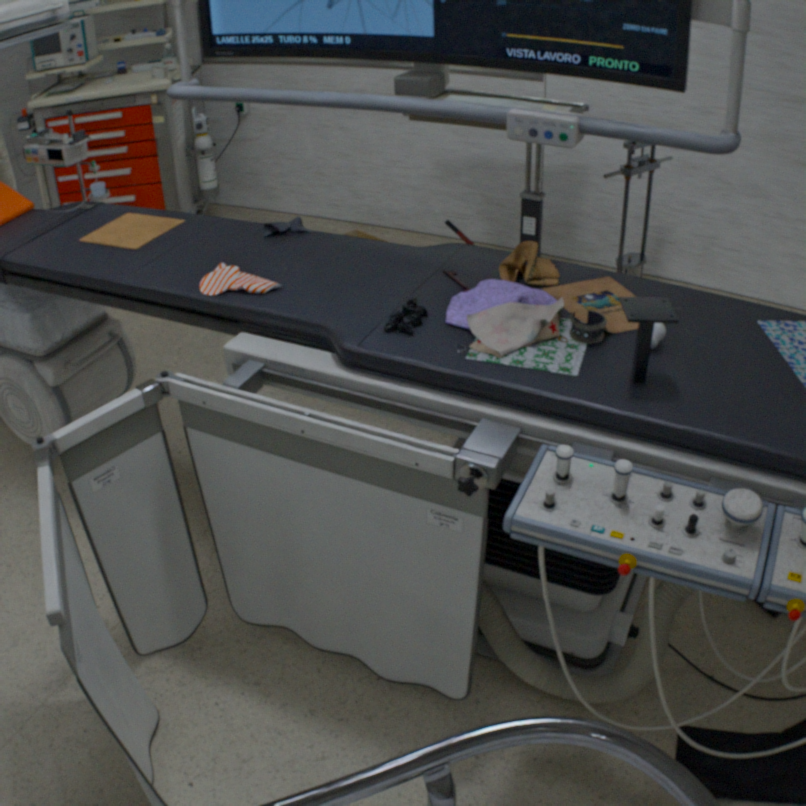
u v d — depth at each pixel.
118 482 1.766
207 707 1.947
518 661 1.922
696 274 3.680
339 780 0.560
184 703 1.955
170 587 2.009
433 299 1.839
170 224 2.294
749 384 1.522
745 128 3.186
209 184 4.292
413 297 1.849
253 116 4.309
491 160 3.848
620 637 2.007
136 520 1.847
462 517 1.575
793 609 1.158
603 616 2.015
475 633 1.750
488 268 1.968
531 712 1.916
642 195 3.594
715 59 3.078
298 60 4.005
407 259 2.022
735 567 1.233
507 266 1.908
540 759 1.799
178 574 2.026
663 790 1.694
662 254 3.708
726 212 3.442
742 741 1.776
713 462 1.418
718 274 3.625
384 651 1.931
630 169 2.943
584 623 2.000
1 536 2.473
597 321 1.680
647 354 1.496
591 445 1.501
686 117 3.288
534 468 1.442
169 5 4.116
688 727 1.834
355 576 1.841
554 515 1.359
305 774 1.785
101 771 1.768
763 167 3.242
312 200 4.454
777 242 3.397
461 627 1.768
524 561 1.986
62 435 1.591
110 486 1.752
